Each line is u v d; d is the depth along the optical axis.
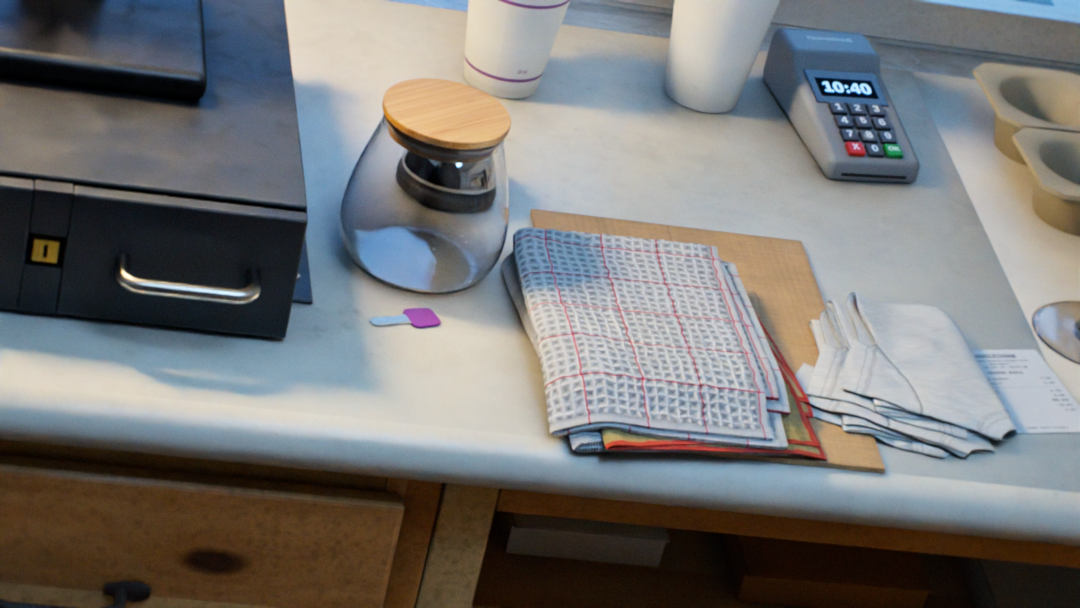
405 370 2.054
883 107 2.475
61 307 2.011
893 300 2.276
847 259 2.315
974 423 2.122
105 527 2.014
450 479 2.007
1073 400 2.204
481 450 2.003
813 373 2.139
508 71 2.403
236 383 1.998
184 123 2.069
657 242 2.198
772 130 2.472
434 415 2.015
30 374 1.957
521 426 2.026
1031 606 2.478
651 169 2.372
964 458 2.108
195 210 1.985
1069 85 2.552
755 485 2.042
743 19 2.419
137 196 1.980
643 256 2.180
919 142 2.510
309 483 2.041
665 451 2.028
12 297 2.003
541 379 2.080
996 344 2.252
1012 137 2.506
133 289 1.971
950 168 2.481
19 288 2.000
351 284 2.133
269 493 2.019
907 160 2.431
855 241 2.342
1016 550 2.148
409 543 2.078
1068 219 2.418
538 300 2.102
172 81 2.083
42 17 2.108
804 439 2.063
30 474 1.985
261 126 2.088
